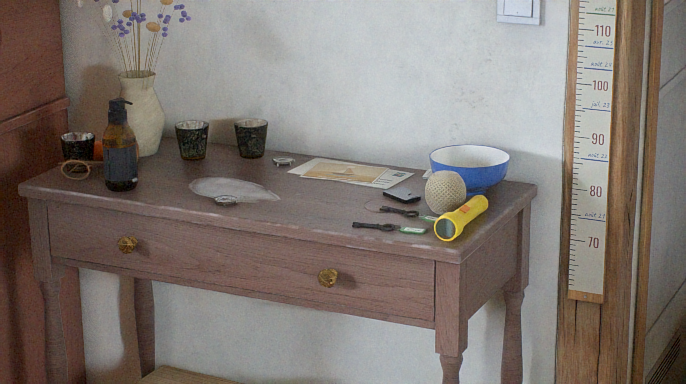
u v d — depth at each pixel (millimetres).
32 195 2835
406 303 2568
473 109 2841
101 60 3182
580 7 2676
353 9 2890
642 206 2924
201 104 3104
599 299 2824
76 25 3184
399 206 2695
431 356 3039
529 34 2749
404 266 2549
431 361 3042
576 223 2799
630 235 2848
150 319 3252
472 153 2831
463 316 2550
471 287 2599
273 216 2650
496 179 2721
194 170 2915
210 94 3088
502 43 2777
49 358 2961
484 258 2642
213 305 3240
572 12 2696
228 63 3047
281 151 3032
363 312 2618
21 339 3198
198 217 2683
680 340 3730
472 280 2599
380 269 2571
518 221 2788
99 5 3144
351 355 3122
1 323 3128
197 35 3060
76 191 2797
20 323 3188
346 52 2923
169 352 3330
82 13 3168
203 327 3269
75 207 2822
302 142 3025
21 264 3165
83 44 3190
